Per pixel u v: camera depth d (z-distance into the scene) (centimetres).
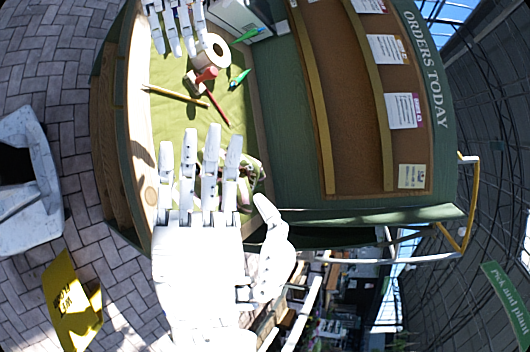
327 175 51.0
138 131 23.3
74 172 60.2
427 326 382.1
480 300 160.0
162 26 24.0
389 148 40.7
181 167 14.2
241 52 50.6
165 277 10.0
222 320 9.8
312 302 181.8
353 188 51.6
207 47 19.0
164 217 13.2
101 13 50.9
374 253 1005.6
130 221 58.4
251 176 39.4
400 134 41.2
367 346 939.1
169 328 96.0
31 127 22.6
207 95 37.4
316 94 47.2
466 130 336.6
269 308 242.3
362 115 45.7
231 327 9.4
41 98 34.6
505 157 160.3
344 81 45.6
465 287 291.5
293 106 55.7
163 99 27.2
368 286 1056.9
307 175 58.7
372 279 1035.5
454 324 233.8
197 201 33.5
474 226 368.5
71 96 53.4
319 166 55.5
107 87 47.7
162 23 23.8
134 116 22.5
